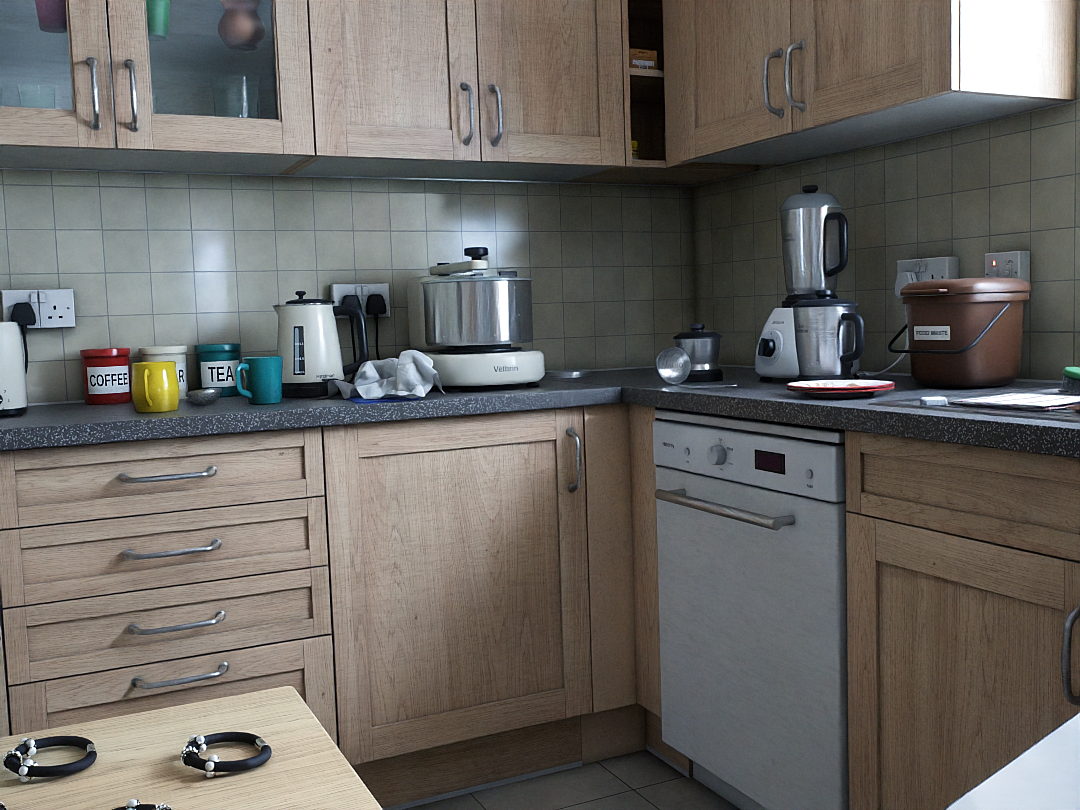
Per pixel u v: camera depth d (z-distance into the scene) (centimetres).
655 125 308.0
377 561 221.4
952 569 159.9
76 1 213.1
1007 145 214.0
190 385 257.1
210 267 257.5
